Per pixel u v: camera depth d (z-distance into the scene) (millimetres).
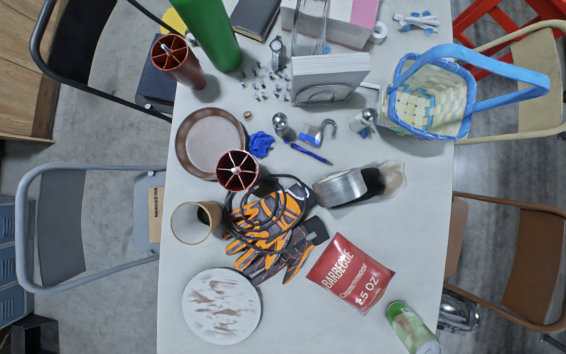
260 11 417
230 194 415
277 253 355
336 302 421
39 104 1089
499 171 1169
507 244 1154
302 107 435
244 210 404
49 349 1129
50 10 408
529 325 433
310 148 432
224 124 429
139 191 714
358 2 370
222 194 429
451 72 333
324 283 400
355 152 432
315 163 431
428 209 428
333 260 405
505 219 1159
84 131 1181
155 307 1145
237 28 424
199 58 439
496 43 567
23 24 895
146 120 1182
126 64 1195
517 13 1207
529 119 520
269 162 431
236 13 417
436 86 379
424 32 441
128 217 1163
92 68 1195
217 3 273
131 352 1135
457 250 705
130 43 1199
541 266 463
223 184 317
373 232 426
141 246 707
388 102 341
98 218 1163
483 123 1179
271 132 433
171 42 336
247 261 372
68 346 1134
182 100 436
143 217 711
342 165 431
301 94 386
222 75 438
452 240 707
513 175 1168
